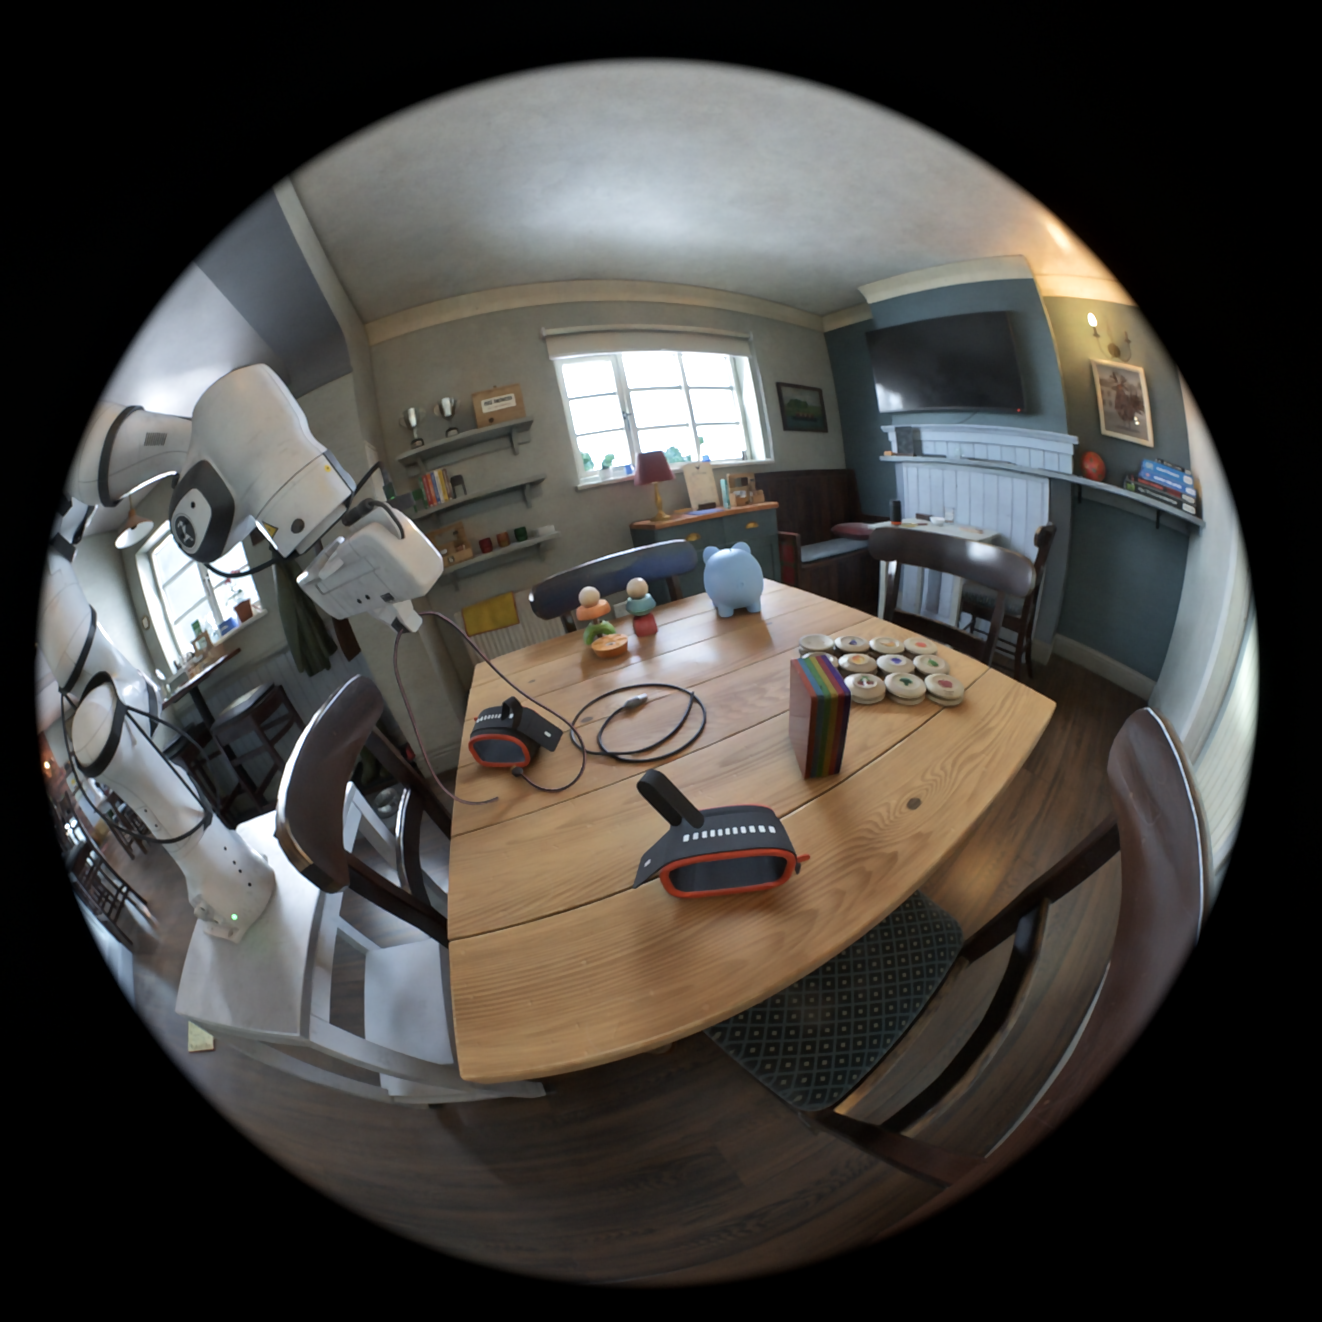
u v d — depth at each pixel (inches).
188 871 6.63
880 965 13.51
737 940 9.52
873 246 31.12
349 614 11.95
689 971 8.90
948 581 73.84
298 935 9.40
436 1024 17.43
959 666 18.92
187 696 45.10
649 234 36.70
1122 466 22.14
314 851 9.82
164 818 5.89
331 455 7.84
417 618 12.80
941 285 33.62
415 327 45.11
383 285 28.96
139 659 30.04
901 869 9.86
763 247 40.48
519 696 26.87
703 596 39.28
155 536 28.42
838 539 101.97
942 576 75.09
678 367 78.04
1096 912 13.84
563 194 21.96
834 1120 6.41
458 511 67.27
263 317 13.54
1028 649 52.56
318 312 20.70
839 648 23.07
